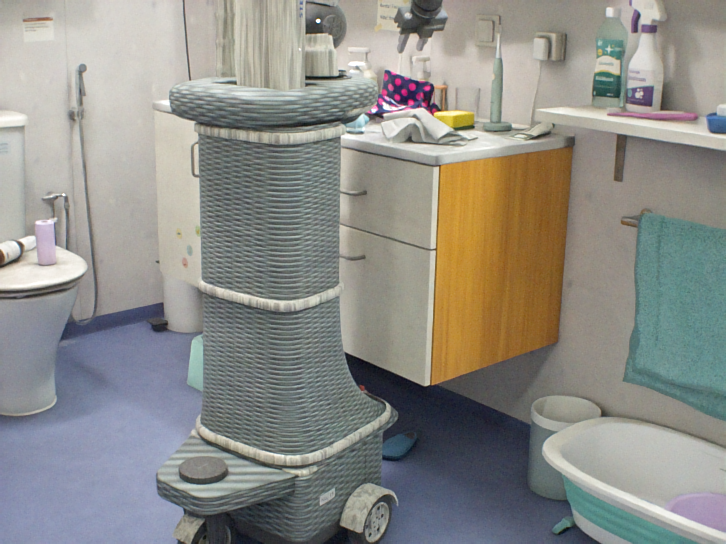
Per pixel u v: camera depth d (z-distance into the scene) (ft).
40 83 10.442
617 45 7.216
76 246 11.180
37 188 10.704
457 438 9.056
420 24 7.317
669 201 7.426
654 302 7.298
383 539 7.372
